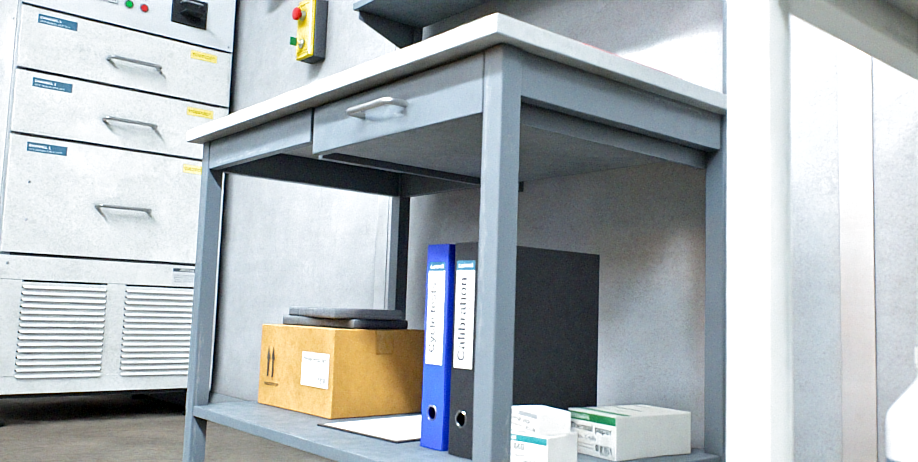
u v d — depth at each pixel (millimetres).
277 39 2855
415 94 1161
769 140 679
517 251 1267
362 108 1200
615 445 1217
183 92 2940
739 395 677
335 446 1258
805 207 1313
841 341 1247
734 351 684
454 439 1215
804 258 1307
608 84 1164
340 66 2500
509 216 1016
